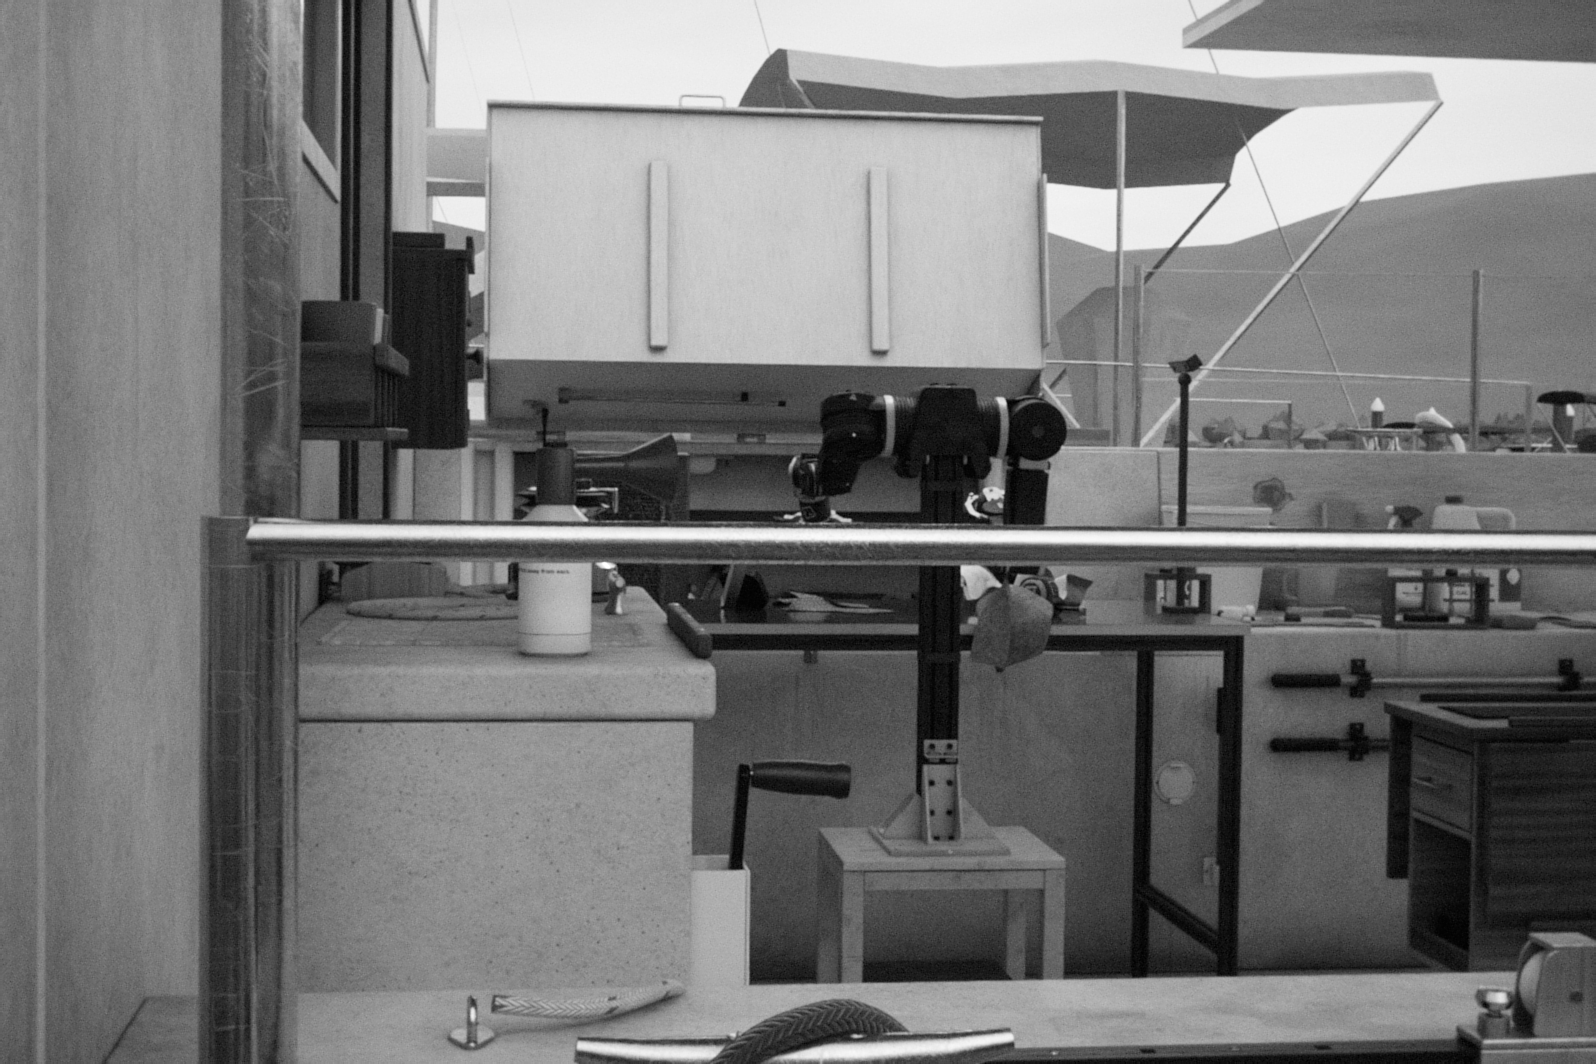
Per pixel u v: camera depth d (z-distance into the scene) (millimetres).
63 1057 1139
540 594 2022
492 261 5066
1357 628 5031
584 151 5127
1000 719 4900
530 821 1969
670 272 5115
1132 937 4867
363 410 1974
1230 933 4272
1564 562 1045
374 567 2684
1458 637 5025
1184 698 4950
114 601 1275
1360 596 5619
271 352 1071
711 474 5636
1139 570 5548
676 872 1987
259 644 978
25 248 1032
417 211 5437
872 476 5688
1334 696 4994
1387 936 5031
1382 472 5667
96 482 1216
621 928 1983
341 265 2972
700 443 5456
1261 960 4996
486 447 5391
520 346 5048
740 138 5178
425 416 4200
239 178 1067
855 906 3657
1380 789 5016
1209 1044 1272
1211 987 1457
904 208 5206
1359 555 1031
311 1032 1317
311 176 2519
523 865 1970
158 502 1433
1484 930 3399
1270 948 4998
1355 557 1031
